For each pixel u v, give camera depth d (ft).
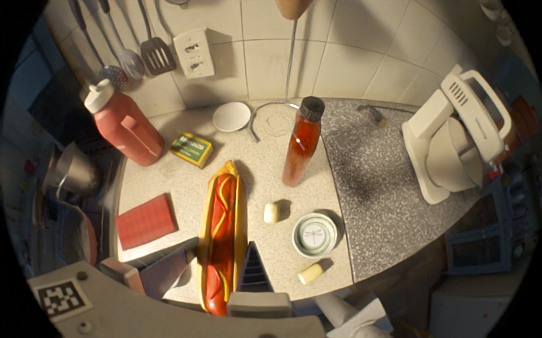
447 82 0.813
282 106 1.568
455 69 1.024
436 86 1.413
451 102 0.840
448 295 1.650
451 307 1.300
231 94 1.476
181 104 1.446
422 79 1.346
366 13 0.783
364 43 1.044
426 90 1.511
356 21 0.863
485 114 0.490
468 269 1.680
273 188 1.206
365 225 1.092
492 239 1.257
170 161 1.258
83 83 0.730
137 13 0.534
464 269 1.834
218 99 1.501
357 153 1.373
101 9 0.332
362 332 0.912
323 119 1.522
